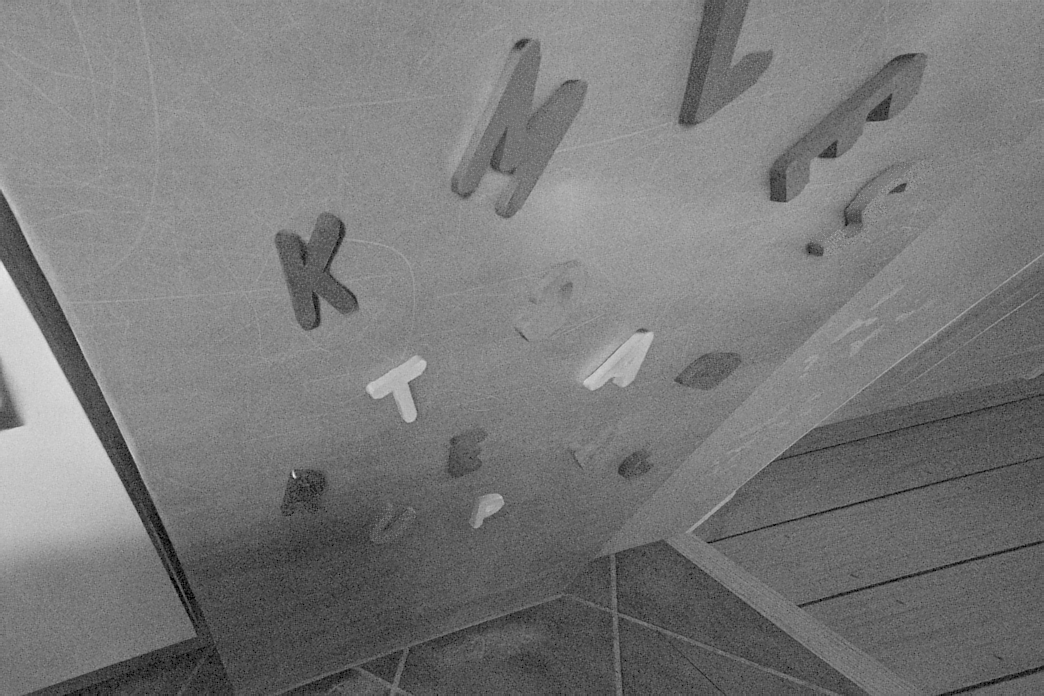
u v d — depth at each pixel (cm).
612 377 32.6
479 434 31.0
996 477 96.2
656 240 25.0
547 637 70.1
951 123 26.5
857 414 109.7
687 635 70.8
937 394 114.2
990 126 27.6
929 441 104.3
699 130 21.5
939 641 71.7
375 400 26.3
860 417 111.0
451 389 27.8
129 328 18.7
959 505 90.9
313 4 14.2
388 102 16.4
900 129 25.5
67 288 17.1
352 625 50.8
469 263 21.9
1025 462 99.1
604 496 47.3
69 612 42.6
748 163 23.6
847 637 71.5
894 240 31.8
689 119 20.4
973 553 83.1
